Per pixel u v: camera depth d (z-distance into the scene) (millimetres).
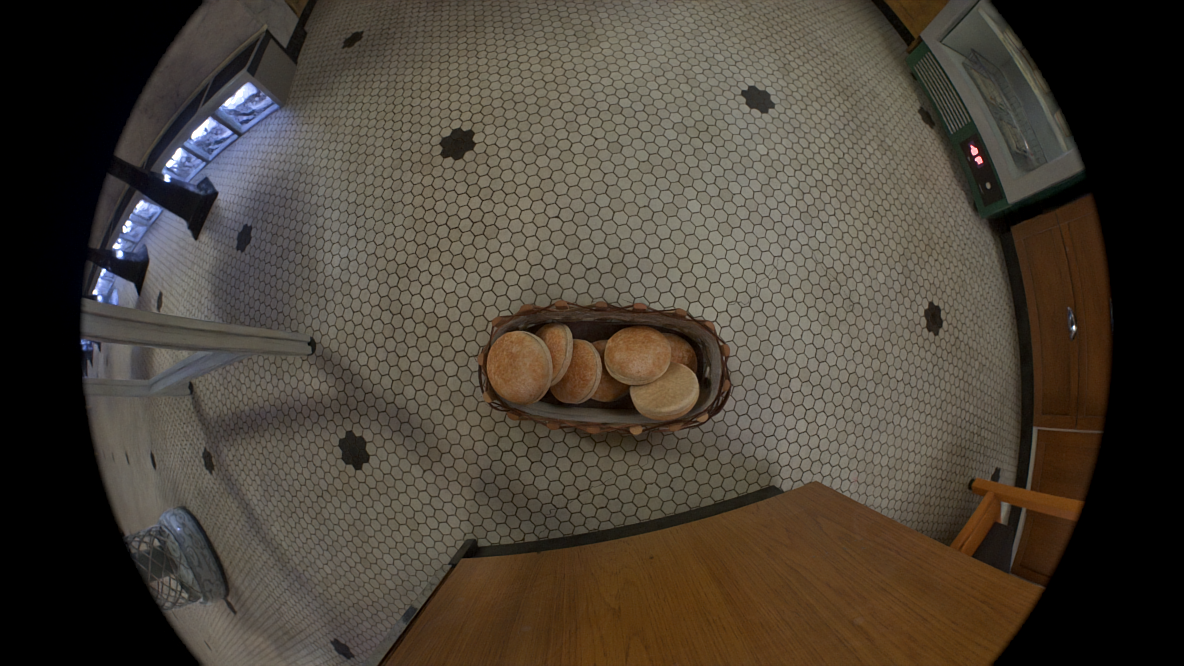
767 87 792
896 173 779
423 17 816
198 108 550
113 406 720
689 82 791
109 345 746
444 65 798
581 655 319
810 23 818
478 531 721
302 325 751
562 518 723
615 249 760
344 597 701
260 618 678
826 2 832
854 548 370
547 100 786
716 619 337
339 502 722
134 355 743
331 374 743
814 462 729
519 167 773
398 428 735
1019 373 738
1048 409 542
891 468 726
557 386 674
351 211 769
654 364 629
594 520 723
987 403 733
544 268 758
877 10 843
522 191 769
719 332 749
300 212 771
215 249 768
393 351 746
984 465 719
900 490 721
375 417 737
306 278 758
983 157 632
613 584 471
